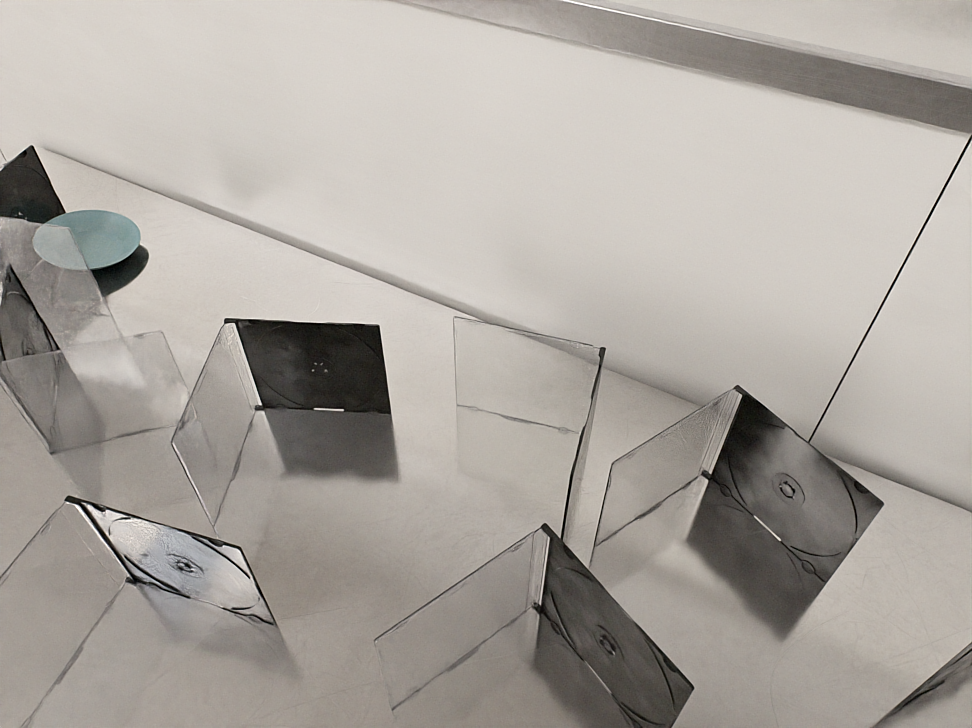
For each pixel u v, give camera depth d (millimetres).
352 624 594
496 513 668
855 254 580
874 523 665
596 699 555
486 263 794
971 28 529
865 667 575
